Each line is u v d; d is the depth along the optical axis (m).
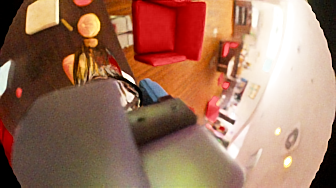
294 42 1.619
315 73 0.591
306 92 0.887
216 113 5.144
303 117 0.826
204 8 0.578
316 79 0.561
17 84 0.129
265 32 3.385
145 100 0.094
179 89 2.790
